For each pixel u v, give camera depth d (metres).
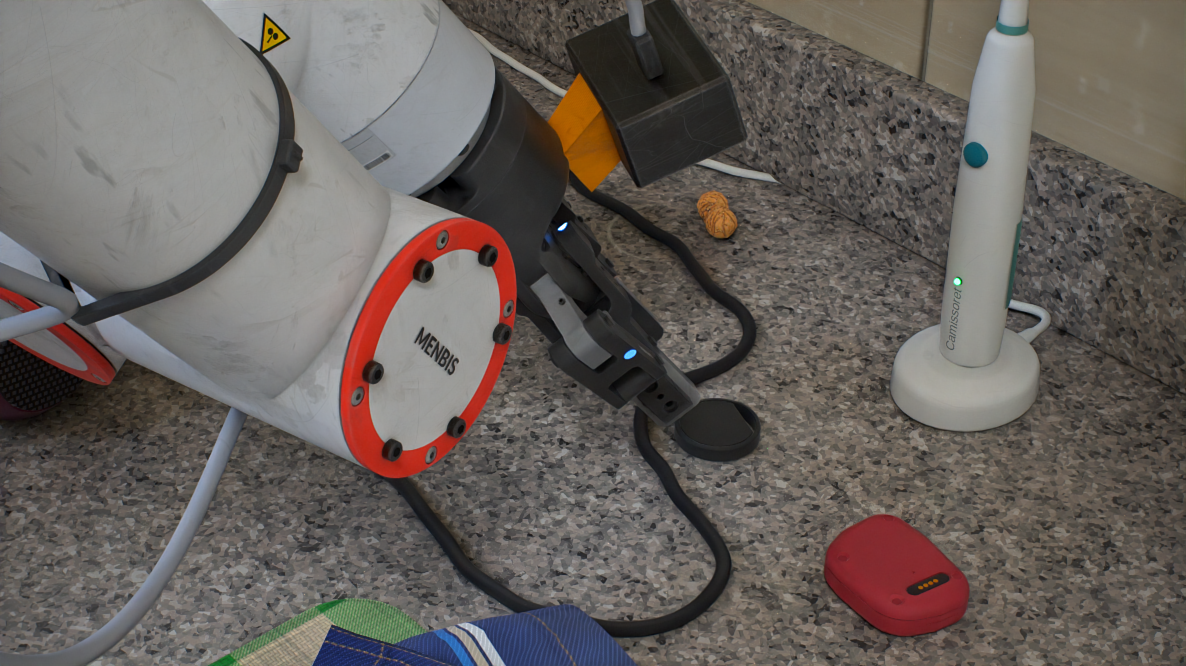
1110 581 0.803
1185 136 0.873
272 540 0.824
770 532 0.828
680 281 0.984
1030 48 0.804
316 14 0.652
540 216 0.736
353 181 0.543
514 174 0.724
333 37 0.659
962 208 0.847
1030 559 0.814
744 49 1.039
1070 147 0.925
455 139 0.700
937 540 0.824
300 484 0.854
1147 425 0.888
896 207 0.999
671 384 0.808
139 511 0.839
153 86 0.452
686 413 0.883
